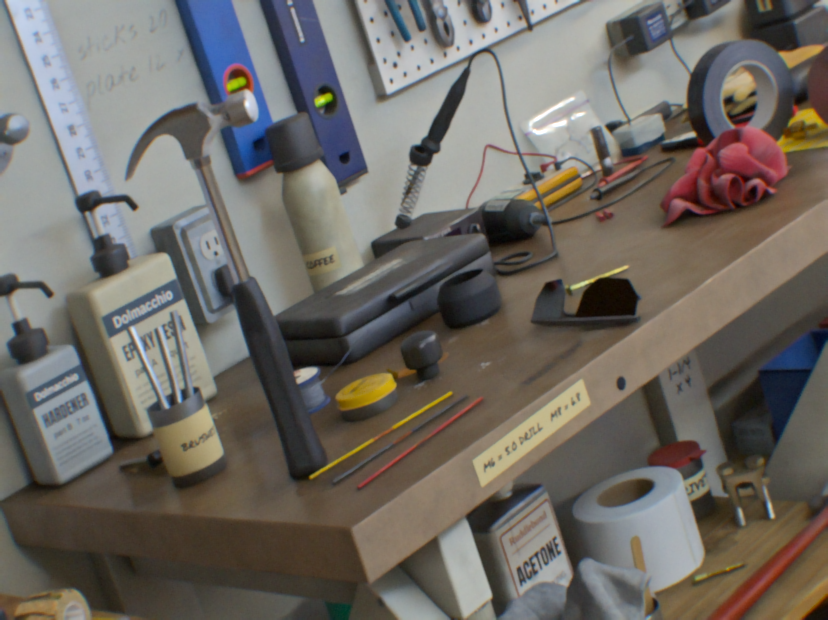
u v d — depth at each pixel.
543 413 1.519
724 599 2.165
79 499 1.747
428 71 2.248
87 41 1.952
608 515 2.253
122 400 1.874
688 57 2.618
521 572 2.198
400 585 1.515
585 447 2.442
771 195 1.890
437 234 2.099
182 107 1.475
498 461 1.482
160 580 1.941
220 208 1.494
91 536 1.724
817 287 2.800
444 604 1.504
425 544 1.490
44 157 1.911
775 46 2.562
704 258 1.748
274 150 2.033
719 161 1.899
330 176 2.049
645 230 1.947
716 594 2.187
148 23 2.005
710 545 2.328
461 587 1.489
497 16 2.332
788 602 2.098
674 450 2.444
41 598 1.490
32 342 1.806
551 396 1.527
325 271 2.049
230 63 2.045
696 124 2.080
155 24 2.011
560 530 2.404
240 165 2.058
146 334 1.882
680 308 1.642
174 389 1.674
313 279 2.065
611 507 2.275
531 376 1.583
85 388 1.835
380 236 2.186
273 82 2.117
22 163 1.894
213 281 1.972
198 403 1.645
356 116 2.199
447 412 1.572
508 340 1.725
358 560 1.385
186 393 1.668
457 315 1.829
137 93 1.991
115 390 1.877
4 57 1.886
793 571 2.170
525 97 2.394
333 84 2.144
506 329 1.766
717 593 2.188
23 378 1.790
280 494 1.524
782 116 2.098
